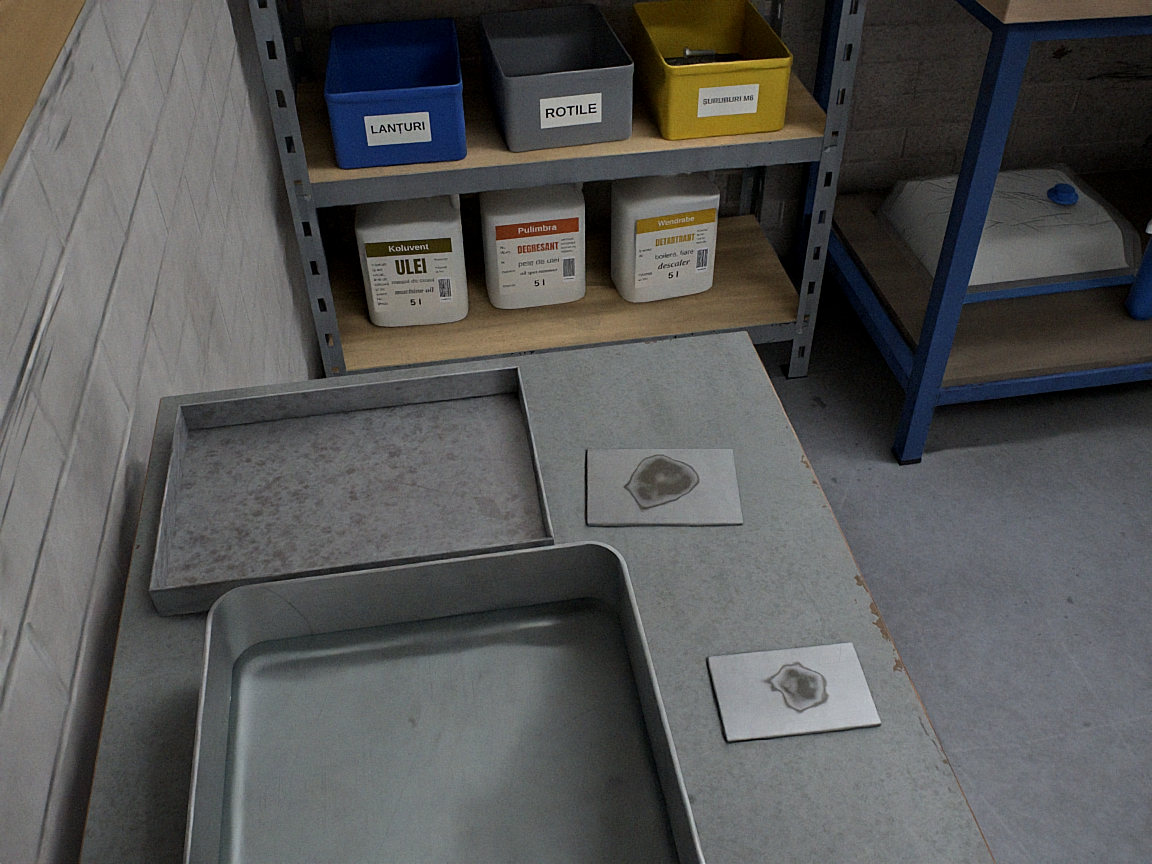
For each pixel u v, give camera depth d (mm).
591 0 2009
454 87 1658
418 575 583
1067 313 1982
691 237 2024
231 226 1344
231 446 751
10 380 597
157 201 981
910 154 2346
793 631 629
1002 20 1384
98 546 711
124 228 862
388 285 1984
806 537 684
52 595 621
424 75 1925
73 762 619
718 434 757
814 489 715
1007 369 1861
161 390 920
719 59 1968
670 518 694
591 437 756
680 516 695
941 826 537
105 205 817
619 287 2107
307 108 1901
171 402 791
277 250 1731
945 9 2134
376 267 1956
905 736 576
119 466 778
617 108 1747
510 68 1952
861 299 2053
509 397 787
